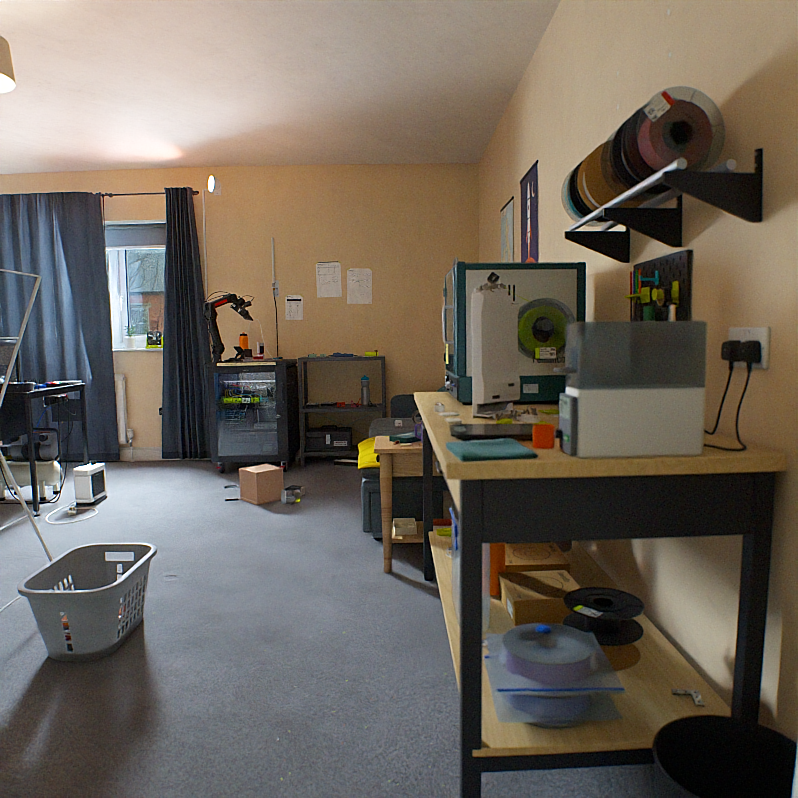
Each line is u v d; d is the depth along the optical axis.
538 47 3.077
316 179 5.234
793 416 1.169
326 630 2.209
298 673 1.919
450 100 3.826
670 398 1.155
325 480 4.578
